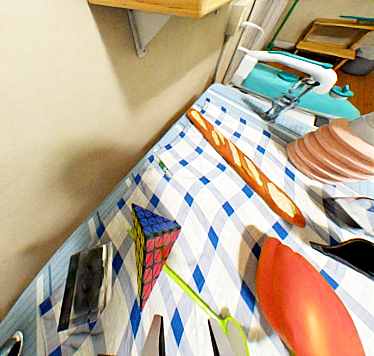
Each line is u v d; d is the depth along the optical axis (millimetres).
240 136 299
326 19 1336
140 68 255
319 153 203
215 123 332
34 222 262
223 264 177
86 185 331
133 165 495
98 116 240
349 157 174
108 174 386
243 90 408
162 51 277
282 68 1509
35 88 149
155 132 483
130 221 223
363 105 1048
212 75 639
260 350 136
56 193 265
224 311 154
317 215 196
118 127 302
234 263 177
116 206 240
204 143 300
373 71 1278
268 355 134
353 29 1293
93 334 156
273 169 244
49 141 195
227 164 262
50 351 152
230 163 253
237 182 239
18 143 166
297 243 181
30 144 177
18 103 145
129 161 448
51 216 292
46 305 175
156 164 282
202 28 346
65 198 296
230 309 154
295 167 242
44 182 229
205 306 154
